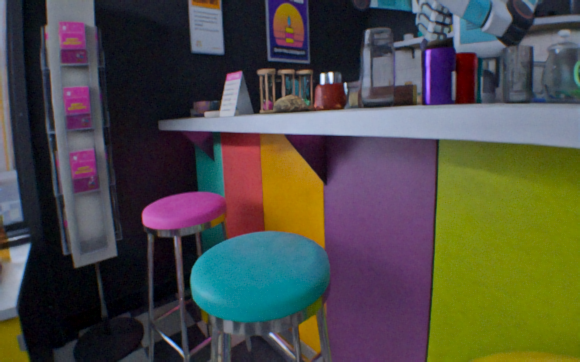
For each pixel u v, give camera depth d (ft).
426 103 2.285
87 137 4.219
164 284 6.161
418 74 8.825
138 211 5.742
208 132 5.538
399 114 1.781
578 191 1.598
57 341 4.611
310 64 8.418
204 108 5.146
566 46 1.893
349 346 3.360
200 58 6.320
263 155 4.314
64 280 4.935
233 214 5.294
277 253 2.249
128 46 5.367
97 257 4.425
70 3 3.888
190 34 6.097
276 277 1.931
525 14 2.559
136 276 5.797
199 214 3.428
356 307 3.211
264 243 2.437
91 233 4.348
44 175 4.637
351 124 2.077
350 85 3.466
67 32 3.837
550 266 1.764
